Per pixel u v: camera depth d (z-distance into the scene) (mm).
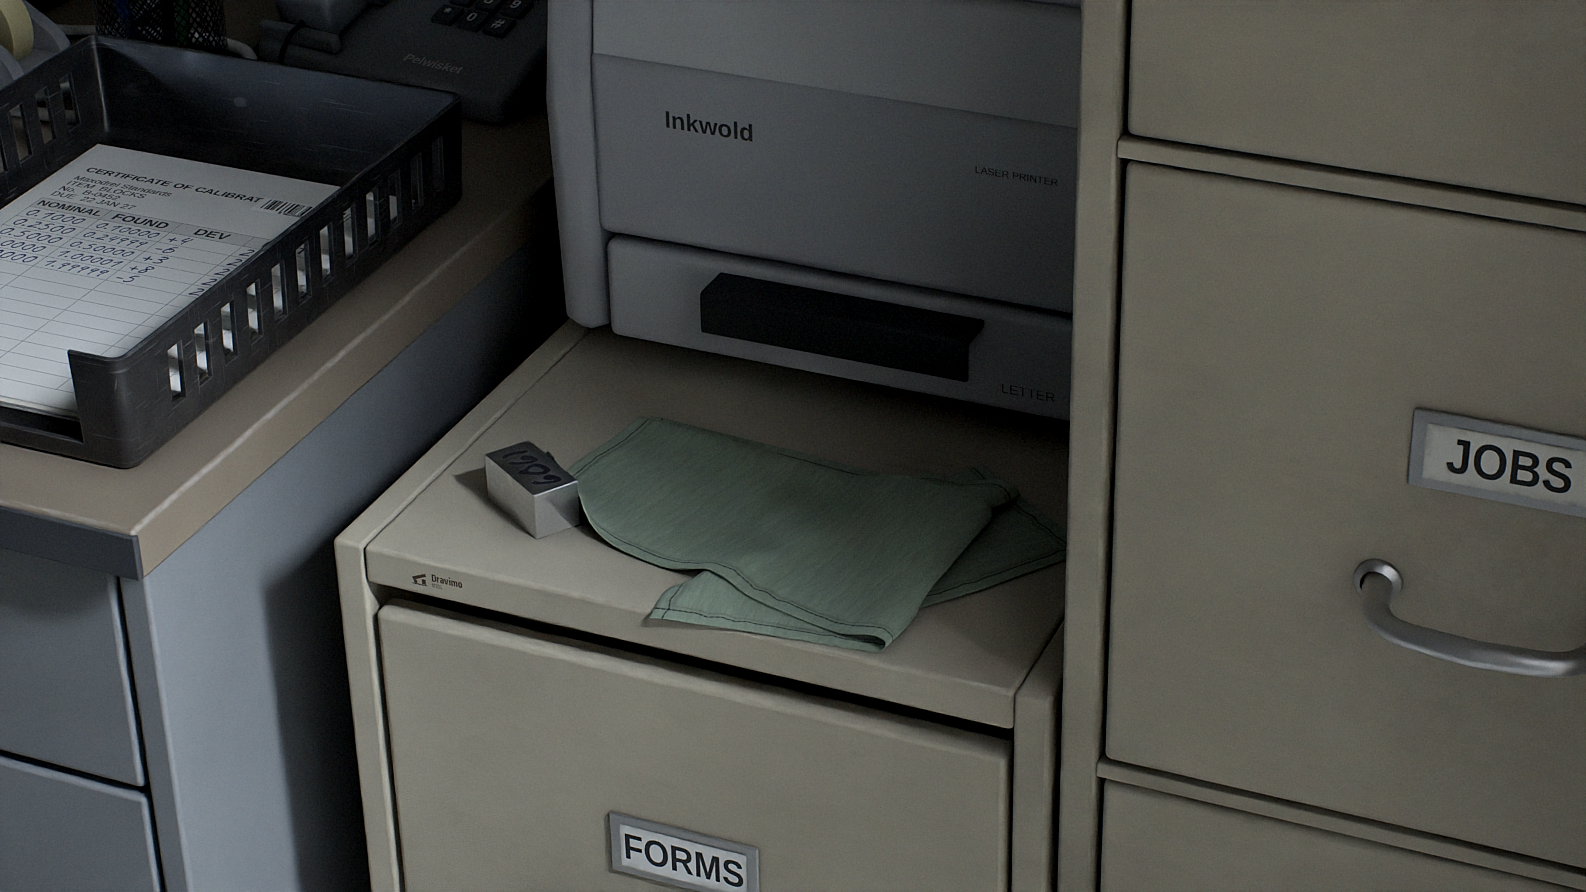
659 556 1551
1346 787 1392
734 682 1524
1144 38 1262
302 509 1669
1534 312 1248
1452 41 1209
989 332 1621
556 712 1567
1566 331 1247
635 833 1580
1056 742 1461
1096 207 1307
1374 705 1366
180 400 1574
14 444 1576
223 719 1634
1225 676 1391
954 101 1573
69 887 1675
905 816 1505
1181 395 1333
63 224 1775
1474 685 1341
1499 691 1337
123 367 1518
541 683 1562
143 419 1544
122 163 1846
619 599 1520
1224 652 1385
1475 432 1281
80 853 1658
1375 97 1233
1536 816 1359
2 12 1930
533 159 1860
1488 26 1201
